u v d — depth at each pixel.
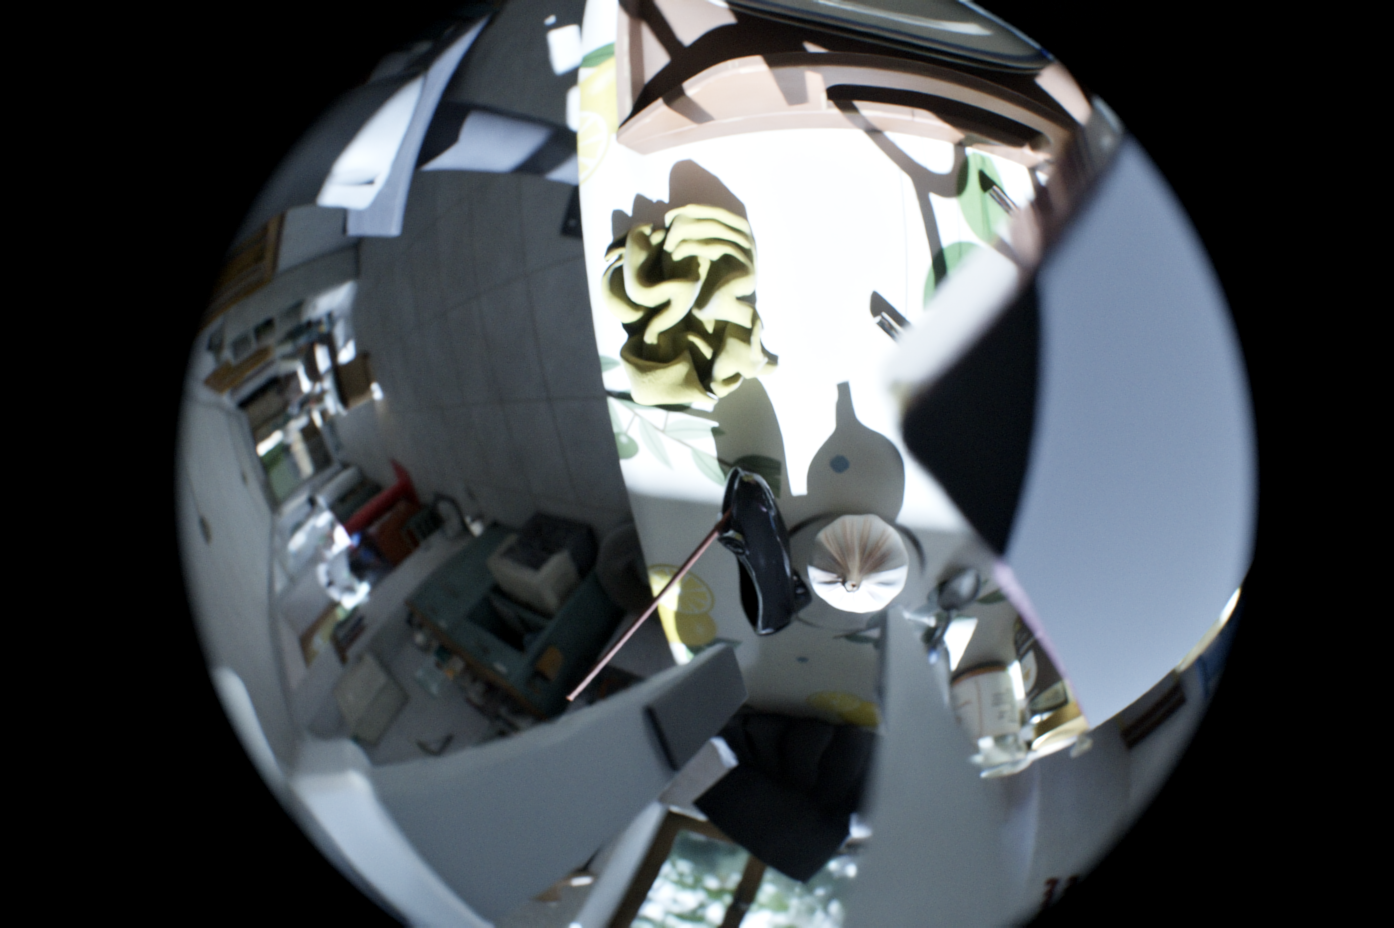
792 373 0.158
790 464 0.184
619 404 0.199
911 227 0.102
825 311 0.137
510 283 0.984
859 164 0.093
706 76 0.053
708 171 0.114
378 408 1.896
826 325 0.141
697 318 0.150
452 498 1.984
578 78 0.468
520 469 1.498
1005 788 0.634
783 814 0.228
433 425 1.627
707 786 1.001
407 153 0.120
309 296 0.830
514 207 0.807
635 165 0.118
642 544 0.260
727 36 0.056
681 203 0.127
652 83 0.082
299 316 1.003
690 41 0.060
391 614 1.408
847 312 0.134
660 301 0.136
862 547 0.159
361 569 1.748
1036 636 0.147
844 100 0.065
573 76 0.461
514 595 1.381
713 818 0.240
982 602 0.187
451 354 1.268
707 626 0.294
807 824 0.215
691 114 0.077
